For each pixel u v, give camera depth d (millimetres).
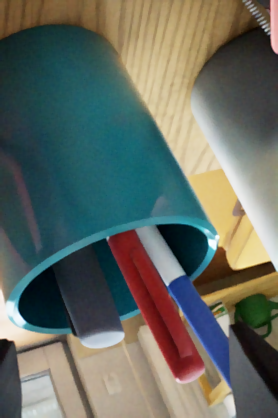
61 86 188
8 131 184
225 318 2263
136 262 150
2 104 190
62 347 2649
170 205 169
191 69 267
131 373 2490
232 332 93
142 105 204
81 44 206
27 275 162
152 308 143
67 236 158
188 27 242
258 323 2395
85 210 161
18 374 95
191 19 238
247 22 253
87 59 201
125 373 2486
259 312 2402
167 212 166
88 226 158
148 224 162
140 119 193
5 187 177
